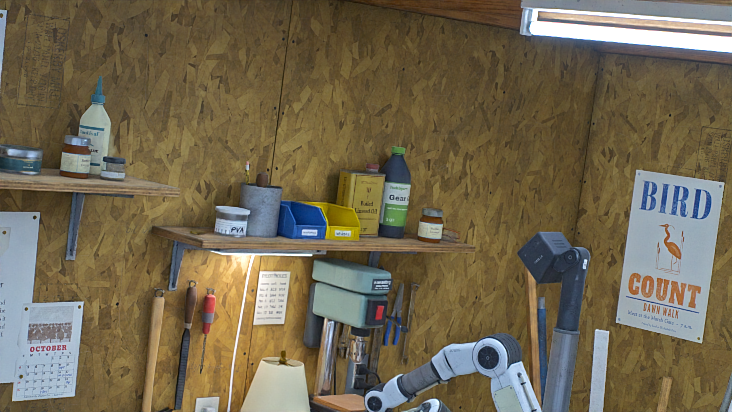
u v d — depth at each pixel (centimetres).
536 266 295.7
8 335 326.8
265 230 353.0
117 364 347.9
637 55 439.5
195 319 361.4
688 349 424.2
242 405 376.1
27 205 325.3
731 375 397.5
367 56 386.3
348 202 377.3
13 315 326.9
